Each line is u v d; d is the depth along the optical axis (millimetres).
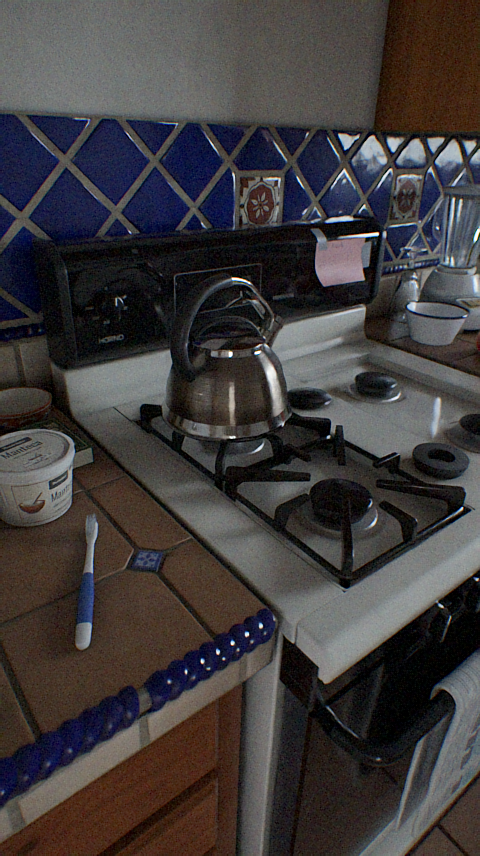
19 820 422
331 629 529
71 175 860
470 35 1005
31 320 912
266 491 774
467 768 795
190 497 719
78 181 870
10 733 425
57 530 645
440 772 693
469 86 1031
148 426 882
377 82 1176
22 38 758
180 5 868
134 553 615
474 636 814
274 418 805
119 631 515
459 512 697
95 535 631
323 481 752
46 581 570
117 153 889
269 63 1002
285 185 1122
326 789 674
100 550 615
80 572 583
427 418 995
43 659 485
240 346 771
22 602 544
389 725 729
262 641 529
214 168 1008
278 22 981
